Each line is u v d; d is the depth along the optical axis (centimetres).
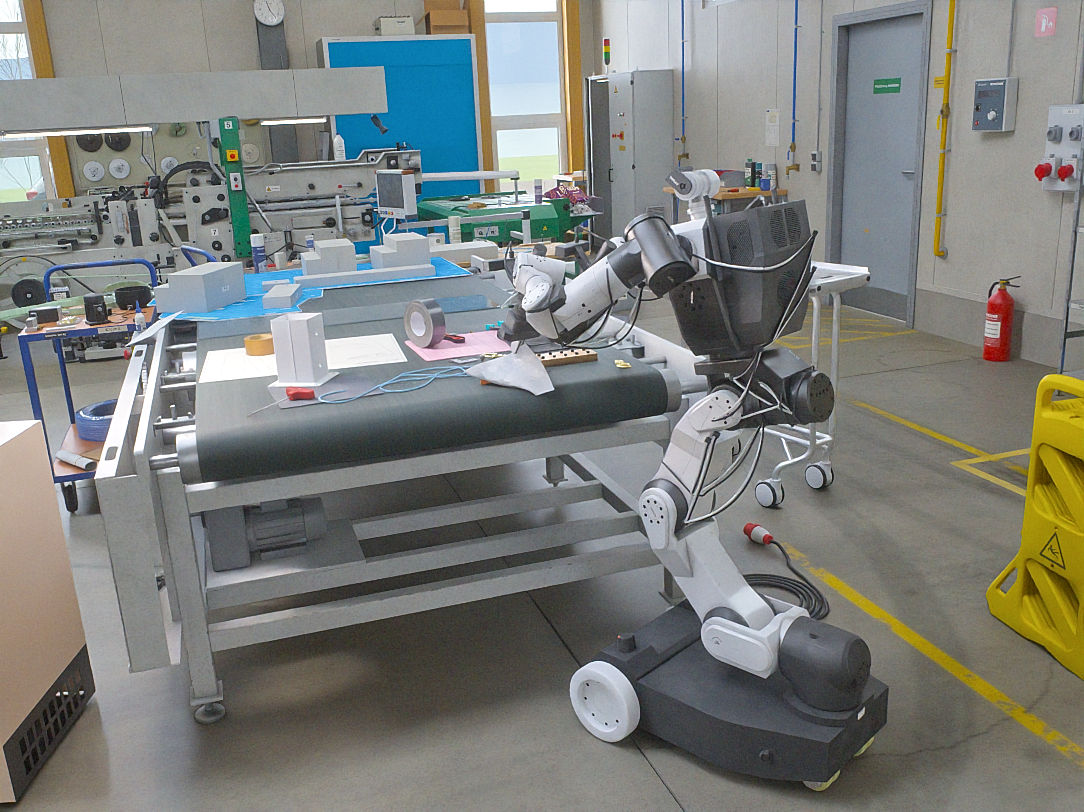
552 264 240.8
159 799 235.4
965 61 599.7
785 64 782.3
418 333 307.6
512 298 247.8
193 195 737.6
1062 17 528.7
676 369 292.9
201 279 379.1
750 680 242.4
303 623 267.8
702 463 231.5
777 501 385.8
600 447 282.9
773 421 220.4
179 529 249.9
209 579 288.1
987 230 601.5
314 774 242.0
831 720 222.3
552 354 281.6
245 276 470.2
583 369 272.2
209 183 770.0
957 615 301.2
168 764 248.4
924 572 329.6
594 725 250.5
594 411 258.4
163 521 246.1
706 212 207.7
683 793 228.8
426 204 915.6
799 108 772.2
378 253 459.1
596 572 293.3
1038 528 275.2
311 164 895.5
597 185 1094.9
